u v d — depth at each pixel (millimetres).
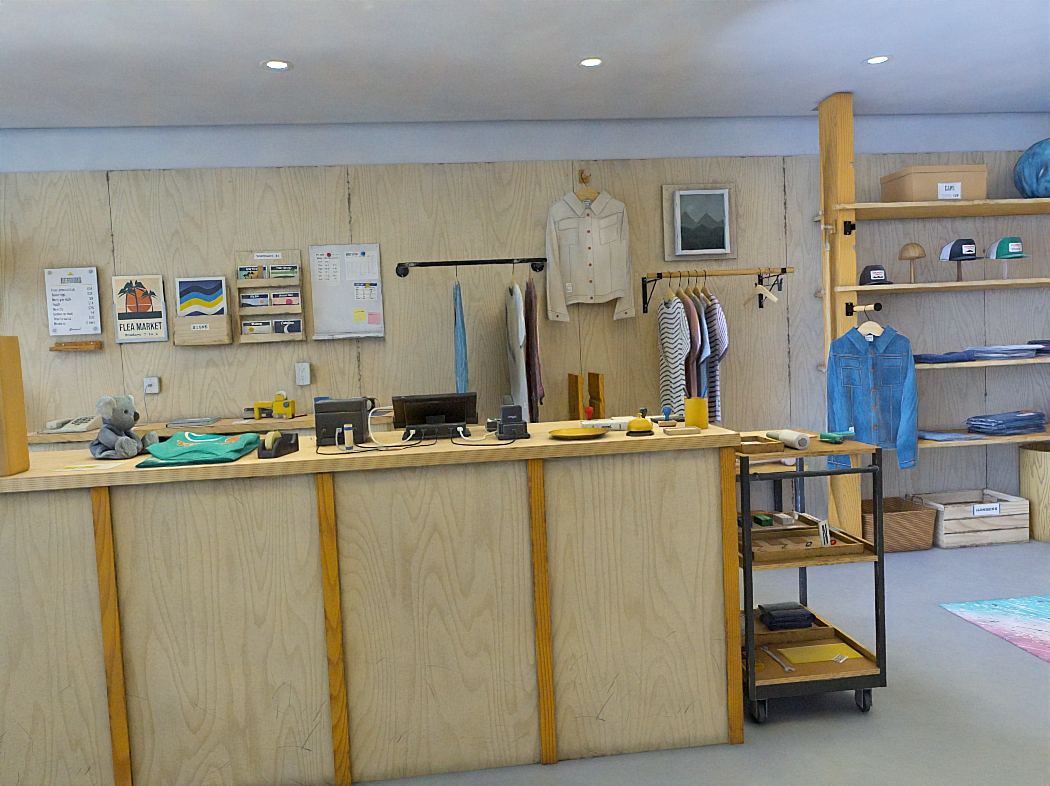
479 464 2245
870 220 4558
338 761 2235
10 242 4042
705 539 2334
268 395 4230
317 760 2240
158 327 4139
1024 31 3318
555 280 4273
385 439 2570
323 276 4220
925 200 4199
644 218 4407
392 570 2234
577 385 4088
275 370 4226
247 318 4187
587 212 4290
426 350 4311
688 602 2339
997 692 2619
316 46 3118
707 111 4296
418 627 2251
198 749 2200
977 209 4331
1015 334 4700
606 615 2312
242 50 3124
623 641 2323
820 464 4606
